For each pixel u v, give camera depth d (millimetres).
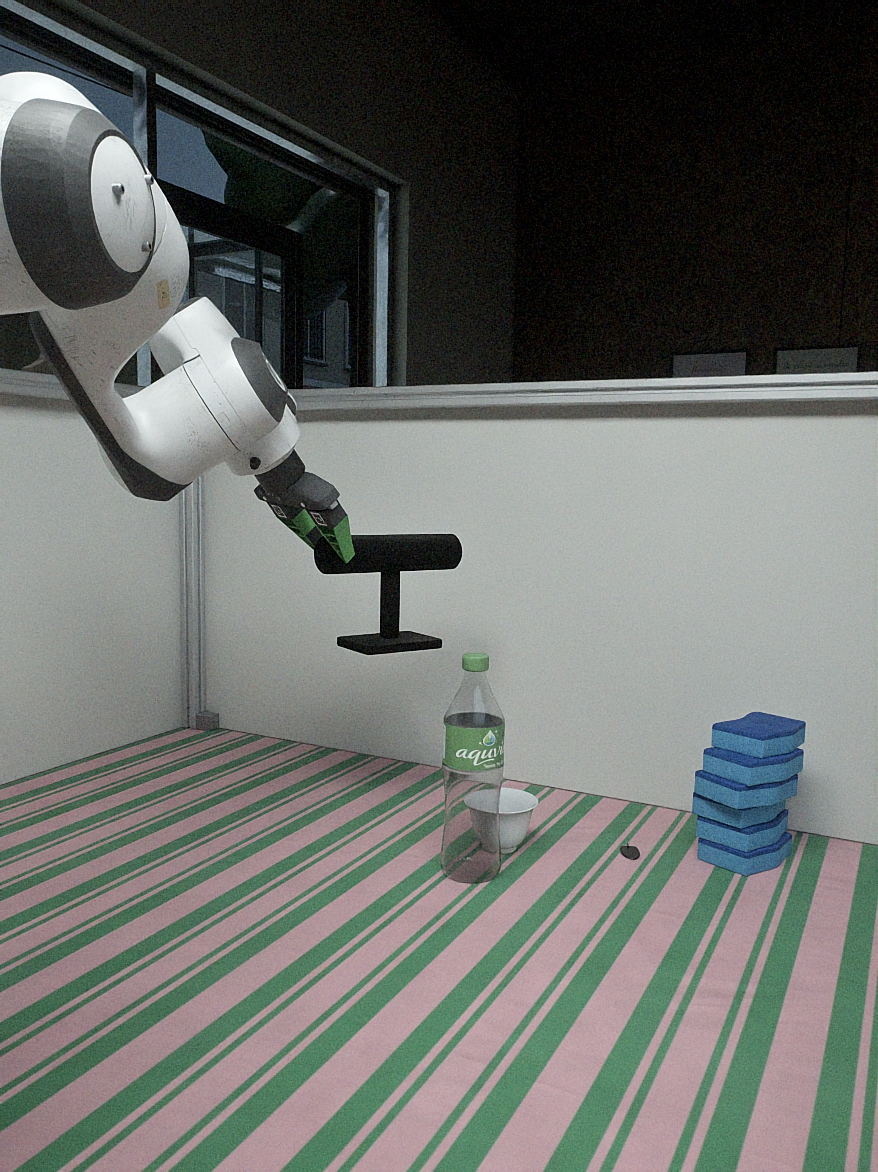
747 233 3794
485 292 4050
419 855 1084
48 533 1338
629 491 1243
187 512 1568
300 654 1516
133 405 858
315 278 5745
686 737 1238
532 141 4199
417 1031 740
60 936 879
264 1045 718
